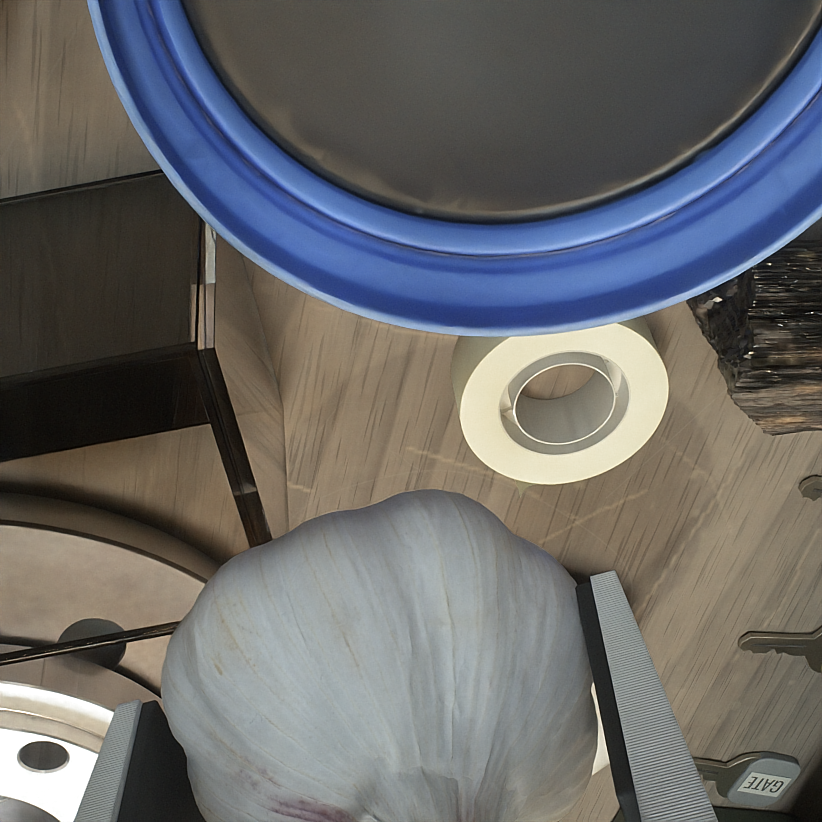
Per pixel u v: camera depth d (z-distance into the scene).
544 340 0.341
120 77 0.271
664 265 0.329
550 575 0.156
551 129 0.322
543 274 0.333
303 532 0.154
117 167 0.320
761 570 0.431
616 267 0.332
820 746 0.491
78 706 0.371
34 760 0.379
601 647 0.146
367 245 0.327
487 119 0.319
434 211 0.334
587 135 0.325
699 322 0.352
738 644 0.449
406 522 0.153
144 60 0.286
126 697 0.381
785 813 0.513
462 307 0.327
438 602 0.147
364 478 0.388
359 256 0.323
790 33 0.316
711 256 0.324
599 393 0.367
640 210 0.331
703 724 0.476
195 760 0.155
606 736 0.135
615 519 0.410
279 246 0.312
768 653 0.456
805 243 0.336
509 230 0.334
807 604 0.443
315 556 0.149
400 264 0.327
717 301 0.344
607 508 0.406
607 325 0.341
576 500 0.403
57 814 0.389
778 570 0.431
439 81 0.311
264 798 0.147
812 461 0.404
